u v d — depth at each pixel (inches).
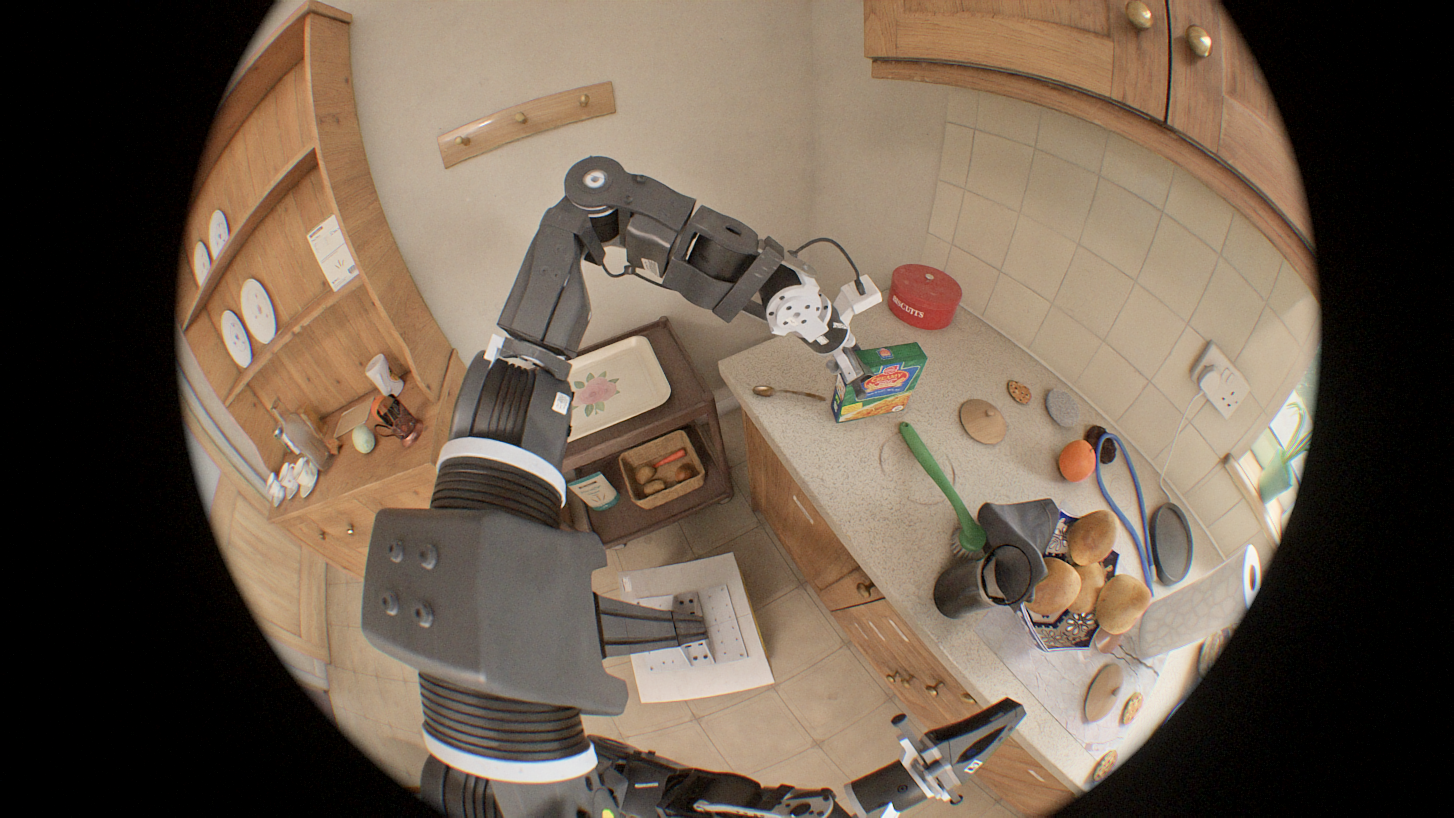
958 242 27.46
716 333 51.71
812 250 50.87
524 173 25.99
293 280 10.85
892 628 16.57
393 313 18.57
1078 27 4.75
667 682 17.01
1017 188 19.76
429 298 25.74
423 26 10.61
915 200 30.55
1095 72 5.34
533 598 4.01
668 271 11.86
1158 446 10.82
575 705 2.95
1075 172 14.45
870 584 16.48
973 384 21.52
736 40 28.06
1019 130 17.24
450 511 3.98
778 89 34.02
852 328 27.49
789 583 38.36
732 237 11.27
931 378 22.45
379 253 17.02
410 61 12.03
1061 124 13.72
